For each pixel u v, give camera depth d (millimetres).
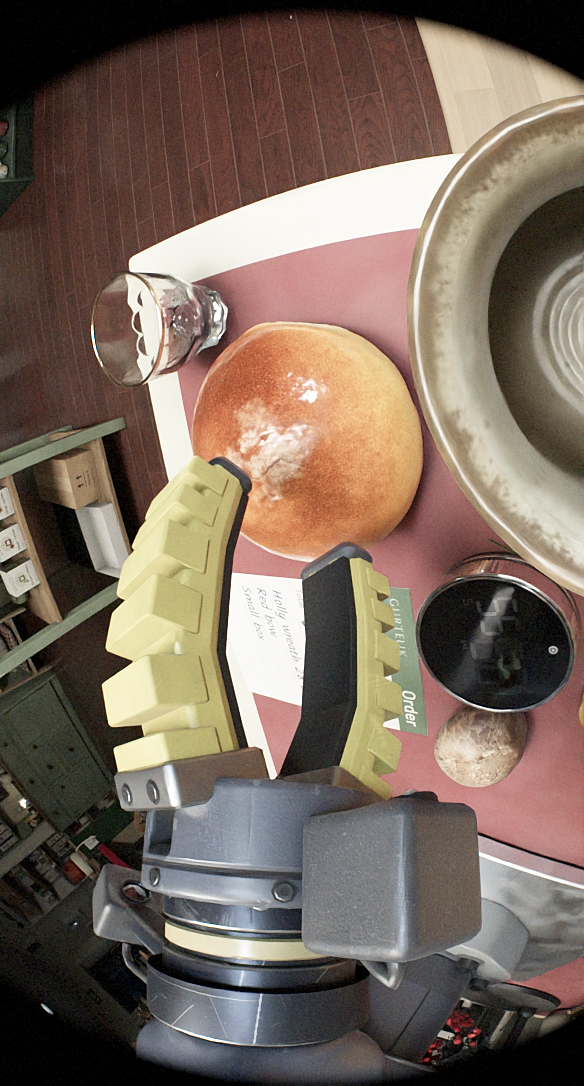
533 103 244
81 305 1358
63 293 1387
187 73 756
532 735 209
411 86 582
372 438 149
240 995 50
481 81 254
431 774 262
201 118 823
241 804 72
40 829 3400
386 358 159
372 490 156
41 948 3341
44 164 1160
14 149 1081
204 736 80
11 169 1118
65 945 3646
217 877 63
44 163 1157
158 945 90
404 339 166
